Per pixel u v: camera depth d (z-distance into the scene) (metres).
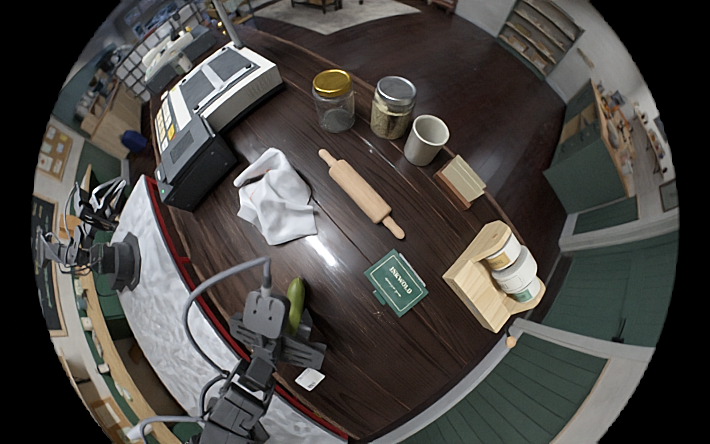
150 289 0.371
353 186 0.354
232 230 0.383
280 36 1.749
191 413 0.296
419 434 0.856
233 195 0.396
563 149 1.179
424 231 0.381
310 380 0.330
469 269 0.317
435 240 0.378
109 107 0.689
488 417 0.627
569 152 1.025
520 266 0.257
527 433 0.310
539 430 0.264
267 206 0.337
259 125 0.427
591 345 0.370
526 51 1.625
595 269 0.719
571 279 0.949
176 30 0.709
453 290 0.359
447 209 0.388
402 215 0.386
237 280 0.366
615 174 0.545
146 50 0.619
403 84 0.300
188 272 1.258
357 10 1.877
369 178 0.399
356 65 1.582
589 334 0.472
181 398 0.307
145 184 0.434
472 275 0.315
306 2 1.759
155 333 0.347
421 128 0.361
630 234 0.386
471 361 1.138
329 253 0.375
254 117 0.432
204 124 0.298
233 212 0.390
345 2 1.968
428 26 1.804
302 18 1.847
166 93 0.490
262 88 0.384
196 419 0.085
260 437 0.294
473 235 0.379
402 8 1.927
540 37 1.128
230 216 0.390
